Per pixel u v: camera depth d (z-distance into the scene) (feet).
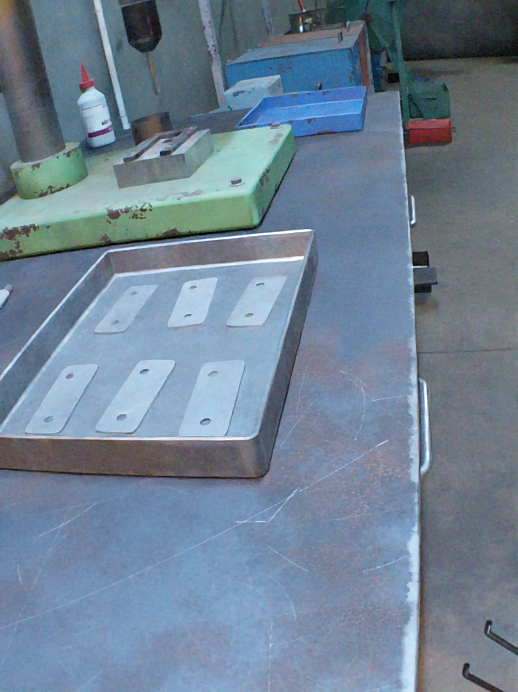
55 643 0.797
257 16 10.320
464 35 21.388
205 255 1.754
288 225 1.971
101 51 4.704
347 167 2.406
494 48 21.459
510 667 3.092
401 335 1.332
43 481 1.112
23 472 1.142
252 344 1.375
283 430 1.134
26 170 2.281
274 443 1.108
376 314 1.422
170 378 1.315
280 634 0.776
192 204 1.957
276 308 1.495
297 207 2.099
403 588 0.807
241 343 1.387
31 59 2.103
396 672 0.699
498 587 3.587
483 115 13.366
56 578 0.906
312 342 1.366
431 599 3.621
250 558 0.896
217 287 1.645
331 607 0.801
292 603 0.817
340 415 1.143
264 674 0.727
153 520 0.991
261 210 2.009
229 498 1.009
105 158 2.709
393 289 1.508
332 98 3.536
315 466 1.041
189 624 0.809
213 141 2.562
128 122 5.283
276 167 2.262
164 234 2.039
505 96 15.015
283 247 1.701
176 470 1.055
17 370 1.338
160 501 1.026
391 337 1.332
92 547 0.956
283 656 0.746
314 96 3.545
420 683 3.140
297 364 1.305
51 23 3.890
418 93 13.367
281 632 0.779
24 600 0.871
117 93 4.883
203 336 1.440
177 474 1.061
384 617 0.773
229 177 2.042
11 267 2.137
